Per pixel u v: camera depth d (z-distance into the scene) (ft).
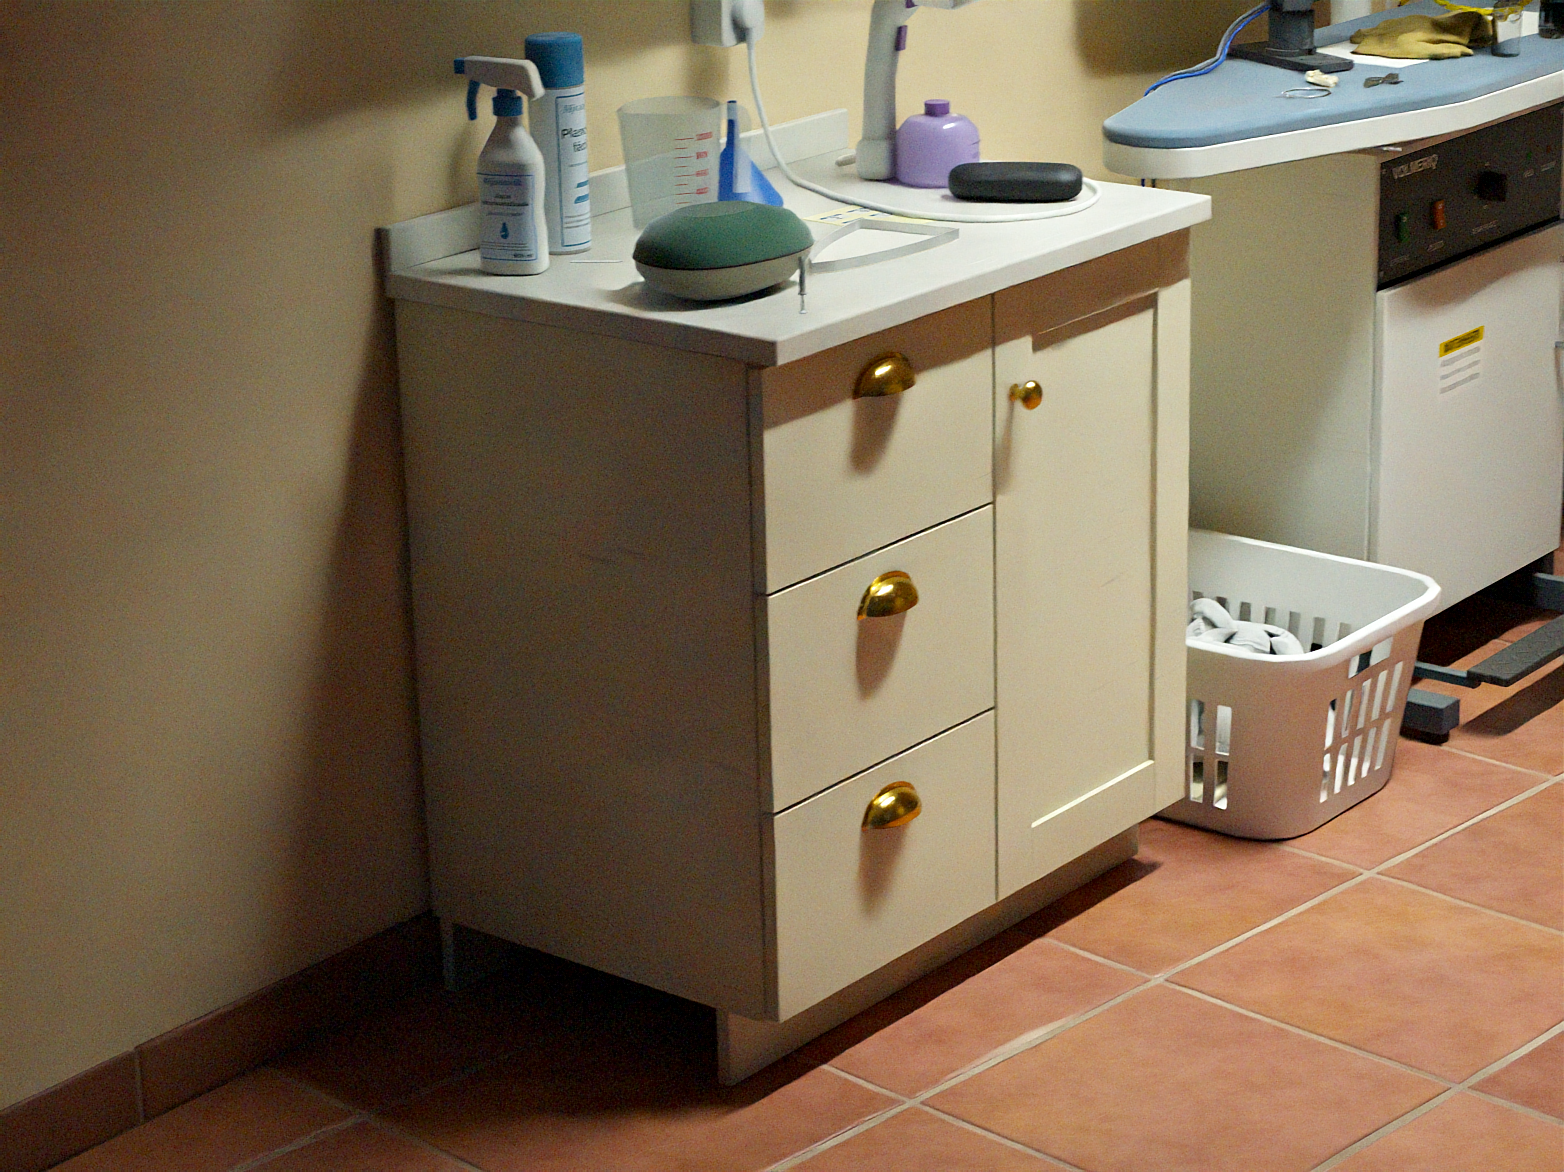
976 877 13.194
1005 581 12.989
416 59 12.573
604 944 12.817
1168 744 14.135
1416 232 15.538
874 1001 13.216
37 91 11.247
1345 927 13.787
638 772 12.470
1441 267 15.736
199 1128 12.377
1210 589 15.820
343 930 13.089
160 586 12.055
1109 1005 13.183
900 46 13.749
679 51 13.702
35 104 11.250
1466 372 16.025
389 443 12.819
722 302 12.022
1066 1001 13.207
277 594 12.506
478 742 12.962
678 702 12.253
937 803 12.897
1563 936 13.649
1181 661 14.099
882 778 12.590
